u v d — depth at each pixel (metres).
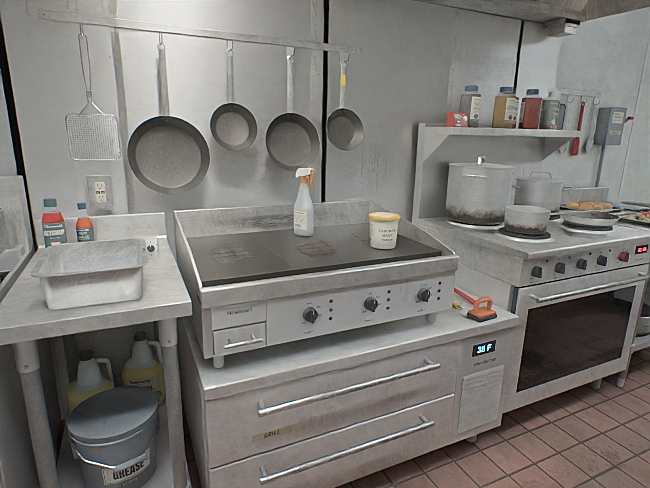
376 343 1.454
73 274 1.020
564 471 1.746
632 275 2.052
